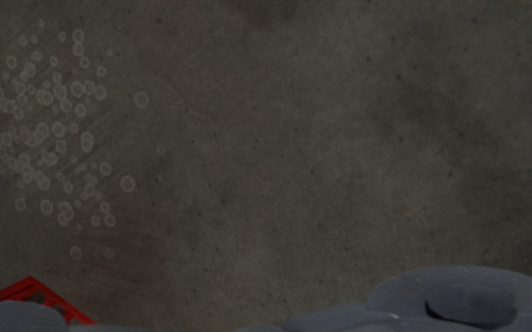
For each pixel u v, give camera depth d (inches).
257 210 45.30
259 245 45.83
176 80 45.84
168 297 50.25
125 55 47.21
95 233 52.00
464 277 2.51
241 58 43.35
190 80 45.36
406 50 38.69
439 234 40.20
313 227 43.74
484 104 37.49
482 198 38.65
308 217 43.74
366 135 40.82
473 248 39.51
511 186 37.83
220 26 43.50
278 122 43.19
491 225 38.77
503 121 37.26
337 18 40.03
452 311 2.27
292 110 42.58
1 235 56.46
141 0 45.66
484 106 37.51
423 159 39.63
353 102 40.72
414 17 38.10
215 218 46.91
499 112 37.25
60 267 54.37
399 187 40.63
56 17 49.07
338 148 41.79
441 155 39.12
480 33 36.79
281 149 43.52
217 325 48.84
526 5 35.55
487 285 2.45
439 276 2.53
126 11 46.37
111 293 52.62
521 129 36.95
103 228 51.55
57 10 48.89
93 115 49.59
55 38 49.54
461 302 2.33
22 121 52.71
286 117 42.87
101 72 48.42
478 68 37.22
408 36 38.47
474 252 39.53
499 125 37.39
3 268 57.21
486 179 38.33
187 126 46.27
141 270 50.82
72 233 53.03
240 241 46.43
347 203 42.33
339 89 40.93
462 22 37.07
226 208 46.34
